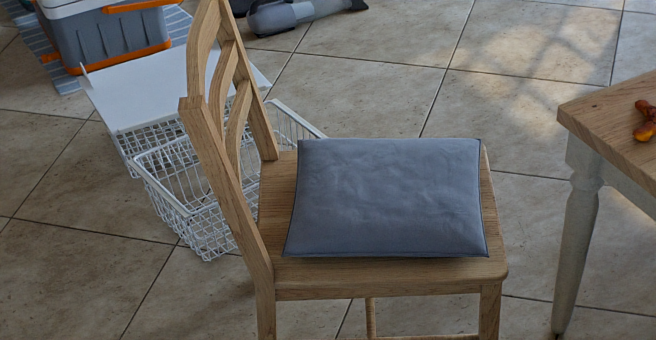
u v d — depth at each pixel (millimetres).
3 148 2868
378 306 2334
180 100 1507
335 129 2831
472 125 2806
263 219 1963
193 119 1504
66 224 2610
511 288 2347
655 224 2469
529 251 2432
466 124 2811
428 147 1966
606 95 1734
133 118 2559
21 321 2363
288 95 2964
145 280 2442
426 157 1941
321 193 1885
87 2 2902
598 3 3239
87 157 2811
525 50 3061
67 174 2762
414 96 2922
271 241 1917
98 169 2769
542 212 2530
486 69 2999
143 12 3014
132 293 2412
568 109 1711
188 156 2775
